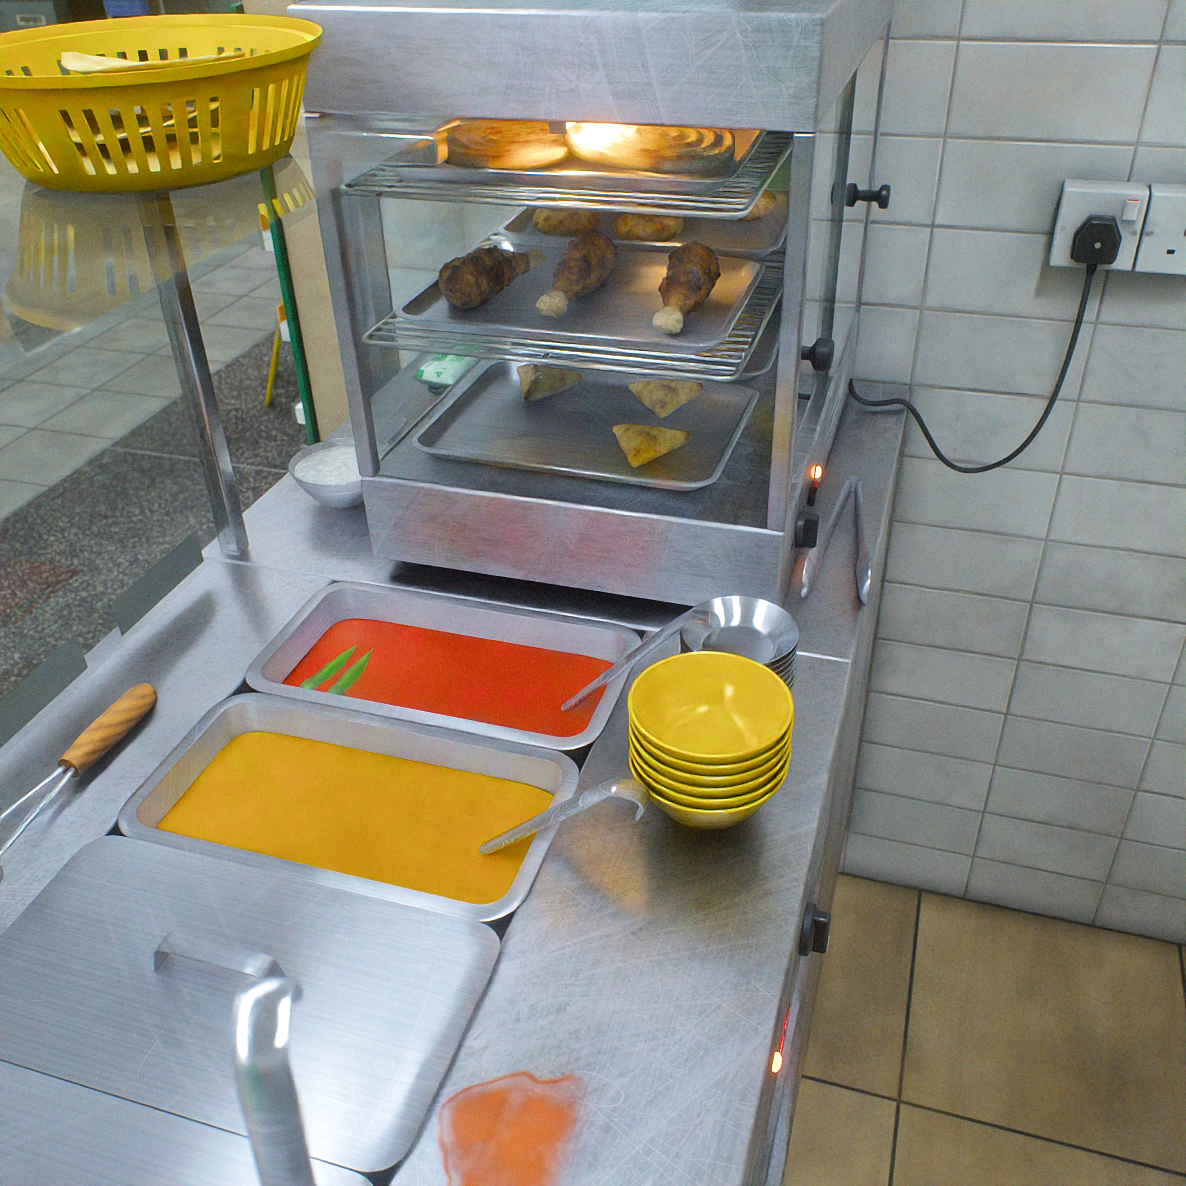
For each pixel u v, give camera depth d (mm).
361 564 1141
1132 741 1646
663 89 802
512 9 806
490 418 1161
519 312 1044
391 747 940
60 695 981
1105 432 1416
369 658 1063
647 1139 638
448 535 1079
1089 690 1622
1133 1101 1606
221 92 680
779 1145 1437
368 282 1612
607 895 783
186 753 913
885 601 1644
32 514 3077
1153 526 1463
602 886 790
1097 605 1546
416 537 1093
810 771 878
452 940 749
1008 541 1535
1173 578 1493
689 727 832
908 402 1402
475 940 748
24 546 2940
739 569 1001
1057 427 1431
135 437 3451
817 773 876
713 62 783
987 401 1440
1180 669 1561
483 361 1292
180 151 692
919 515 1554
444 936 752
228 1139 640
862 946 1837
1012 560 1548
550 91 827
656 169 908
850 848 1927
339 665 1053
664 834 828
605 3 812
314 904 777
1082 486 1462
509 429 1139
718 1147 633
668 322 974
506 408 1180
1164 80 1197
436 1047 684
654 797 795
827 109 824
